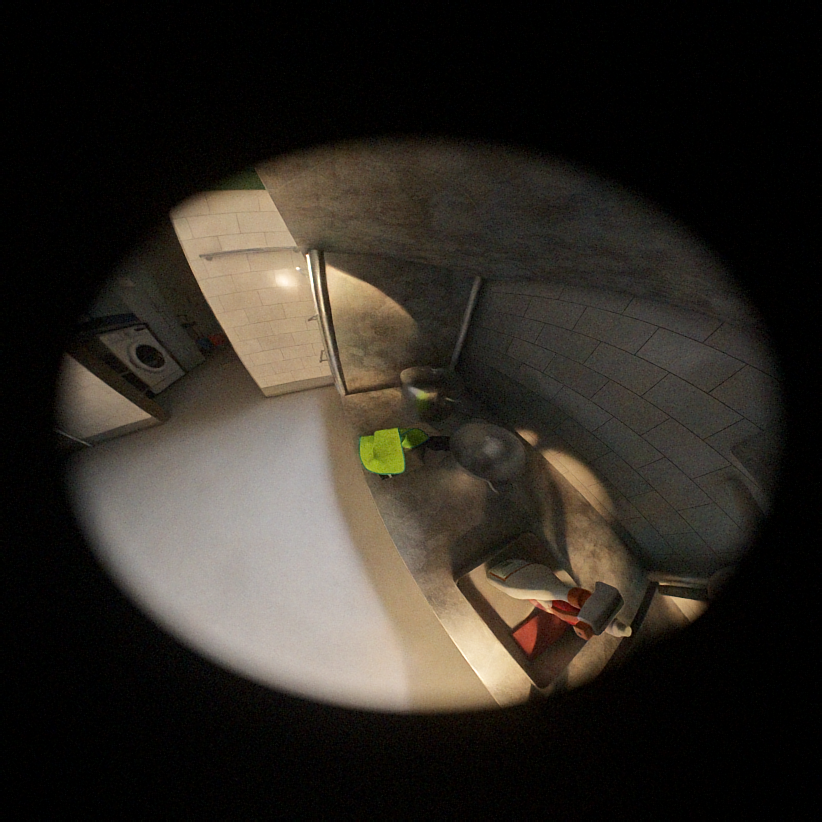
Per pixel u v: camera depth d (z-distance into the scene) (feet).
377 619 0.737
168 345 2.794
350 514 1.578
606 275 0.502
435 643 0.579
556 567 0.747
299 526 1.346
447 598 0.679
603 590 0.269
